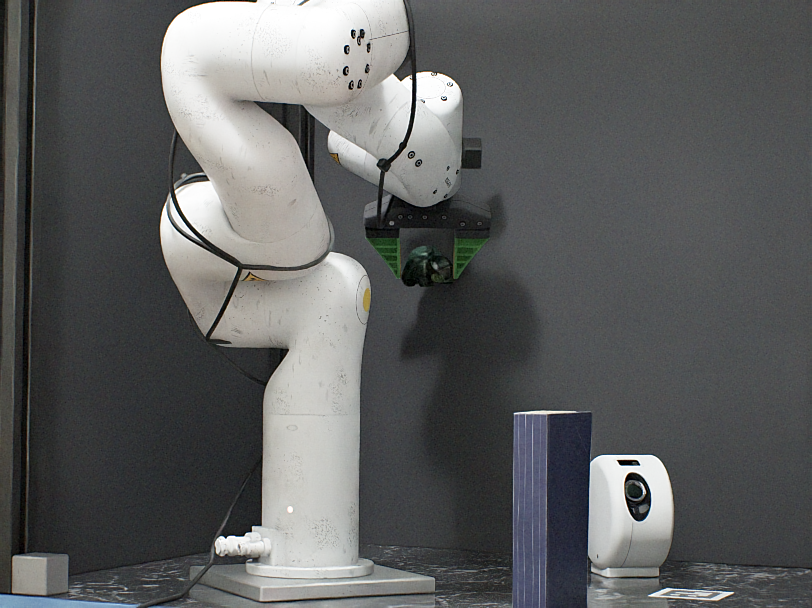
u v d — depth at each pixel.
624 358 2.025
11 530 1.649
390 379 2.150
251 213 1.570
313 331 1.684
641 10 2.033
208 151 1.522
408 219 1.999
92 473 1.837
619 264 2.032
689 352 1.993
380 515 2.149
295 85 1.488
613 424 2.028
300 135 2.173
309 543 1.680
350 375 1.705
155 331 1.947
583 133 2.057
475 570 1.883
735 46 1.984
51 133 1.777
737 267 1.974
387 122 1.731
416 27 2.154
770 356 1.954
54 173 1.781
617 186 2.037
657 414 2.006
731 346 1.973
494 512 2.086
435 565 1.928
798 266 1.945
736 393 1.968
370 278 2.167
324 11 1.487
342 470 1.695
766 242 1.961
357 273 1.707
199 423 2.030
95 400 1.843
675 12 2.016
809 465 1.931
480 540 2.092
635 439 2.016
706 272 1.988
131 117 1.908
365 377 2.165
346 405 1.700
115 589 1.690
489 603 1.615
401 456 2.140
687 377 1.993
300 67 1.476
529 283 2.078
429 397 2.127
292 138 1.572
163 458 1.960
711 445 1.978
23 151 1.670
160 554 1.953
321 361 1.686
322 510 1.683
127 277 1.898
